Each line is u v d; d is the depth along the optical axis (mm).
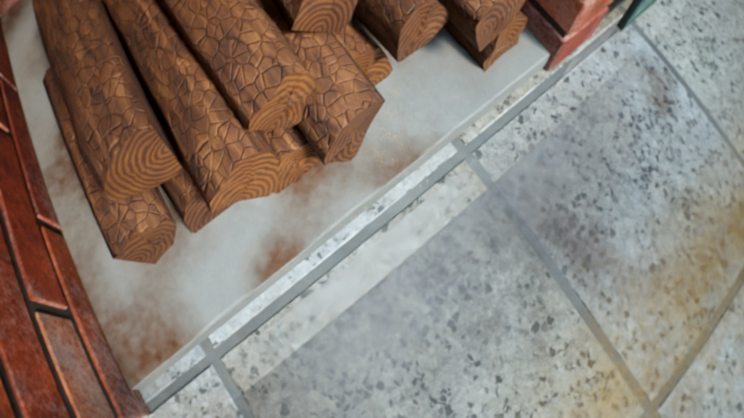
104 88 390
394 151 547
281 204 526
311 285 535
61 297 429
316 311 525
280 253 508
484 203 566
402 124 558
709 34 668
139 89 438
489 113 604
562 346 515
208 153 412
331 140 452
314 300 529
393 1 448
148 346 473
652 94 623
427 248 549
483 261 545
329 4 437
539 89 620
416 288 535
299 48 465
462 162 582
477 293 534
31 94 571
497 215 562
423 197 568
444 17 485
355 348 514
